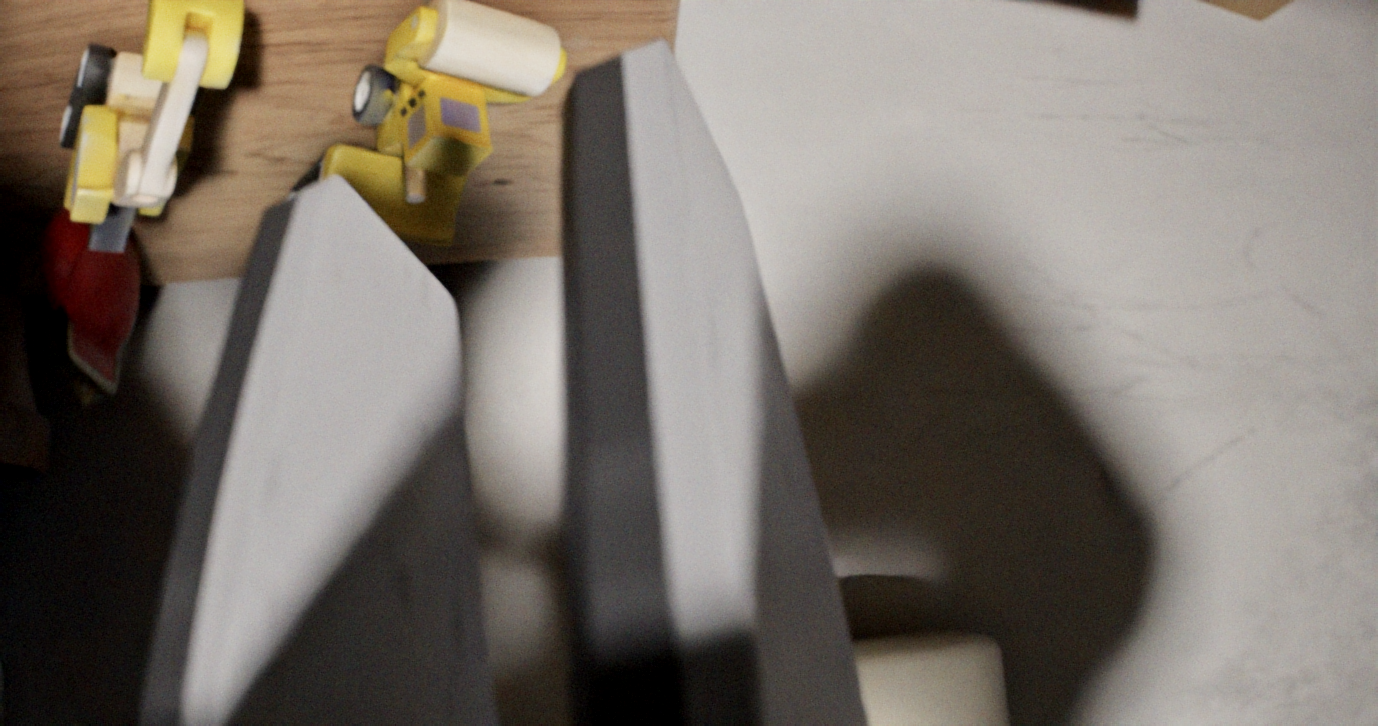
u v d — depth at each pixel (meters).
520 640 0.441
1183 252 0.509
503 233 0.416
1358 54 0.558
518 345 0.470
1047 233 0.504
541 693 0.437
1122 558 0.470
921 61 0.520
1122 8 0.542
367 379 0.069
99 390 0.344
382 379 0.071
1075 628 0.461
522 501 0.455
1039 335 0.492
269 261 0.067
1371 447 0.496
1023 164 0.512
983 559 0.465
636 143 0.059
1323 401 0.499
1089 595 0.465
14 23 0.205
